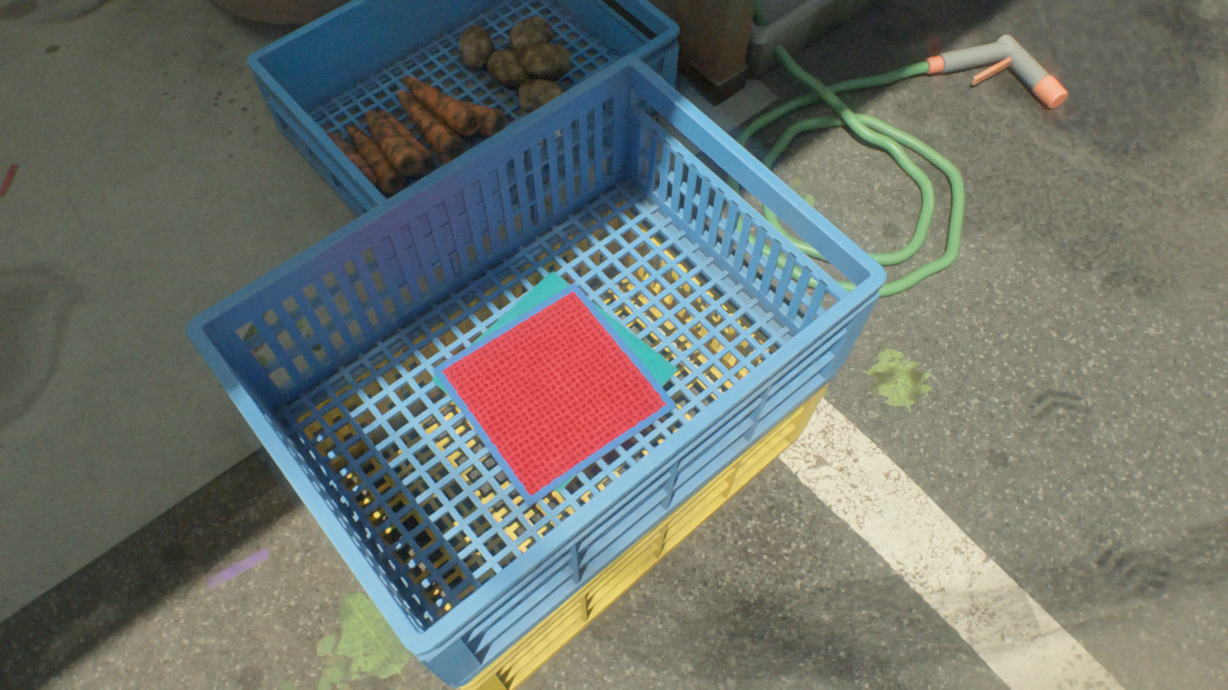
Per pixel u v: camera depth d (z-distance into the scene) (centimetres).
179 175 134.6
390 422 112.3
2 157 136.0
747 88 144.2
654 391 94.2
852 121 136.8
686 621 104.3
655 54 130.8
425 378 110.6
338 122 139.9
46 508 109.7
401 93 138.2
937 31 151.1
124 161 135.8
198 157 136.3
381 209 83.0
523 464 90.1
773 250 91.4
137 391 117.4
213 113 140.6
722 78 137.8
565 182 100.2
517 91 141.3
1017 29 151.5
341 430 106.8
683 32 138.4
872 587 106.2
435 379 94.8
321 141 118.7
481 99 140.4
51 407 116.2
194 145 137.4
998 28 151.6
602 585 93.1
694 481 88.5
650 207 107.1
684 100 89.9
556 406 93.2
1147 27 152.1
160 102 141.6
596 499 69.8
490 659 80.6
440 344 97.2
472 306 99.5
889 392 118.7
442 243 92.5
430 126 132.5
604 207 107.1
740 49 135.2
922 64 144.3
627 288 124.4
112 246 128.3
